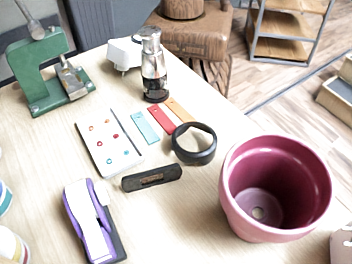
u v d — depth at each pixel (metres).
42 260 0.333
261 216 0.383
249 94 1.709
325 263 0.330
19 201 0.393
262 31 1.786
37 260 0.333
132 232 0.368
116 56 0.555
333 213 0.380
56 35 0.463
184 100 0.550
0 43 1.493
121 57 0.546
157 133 0.491
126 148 0.463
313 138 1.465
